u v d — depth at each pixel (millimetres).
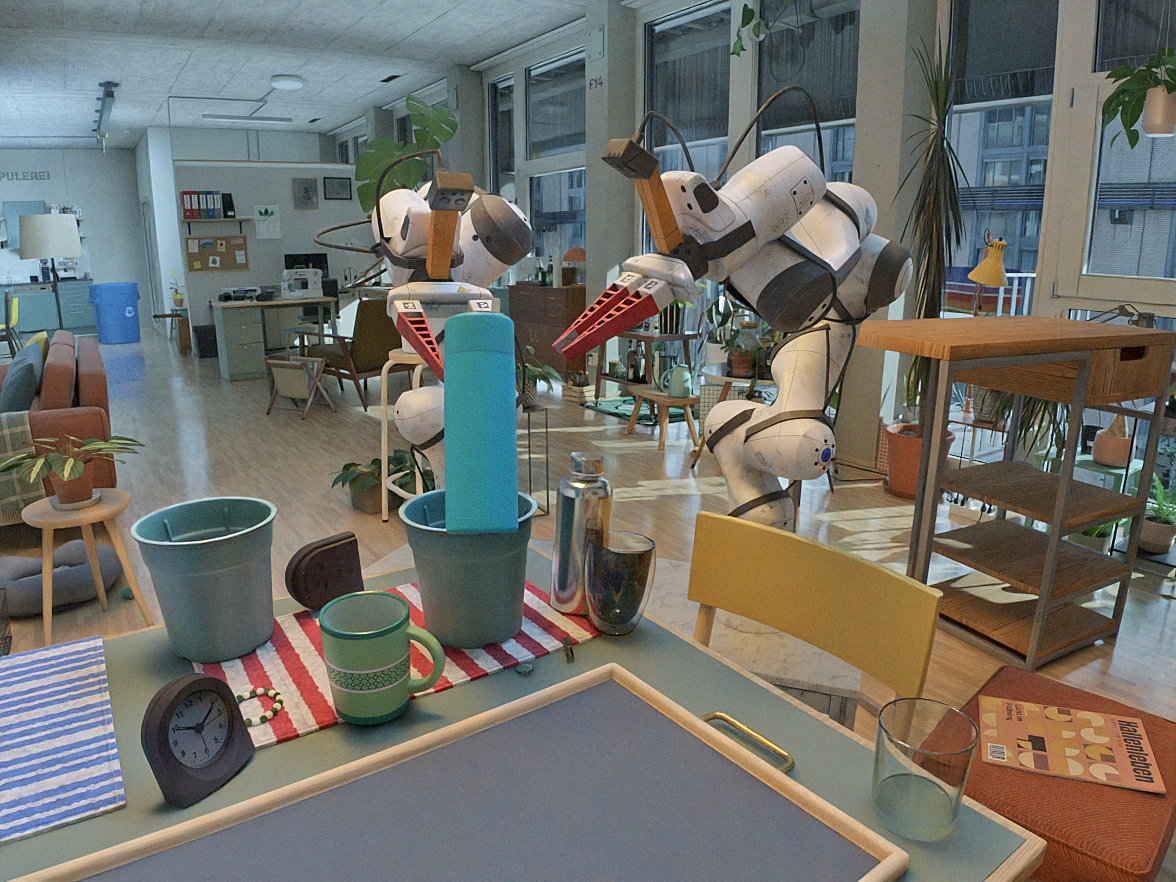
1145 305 3138
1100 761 1142
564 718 750
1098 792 1081
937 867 555
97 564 2416
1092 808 1051
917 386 3576
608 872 555
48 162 11363
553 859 568
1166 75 2895
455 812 618
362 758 667
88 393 3007
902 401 4200
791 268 871
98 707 751
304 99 8850
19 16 5026
